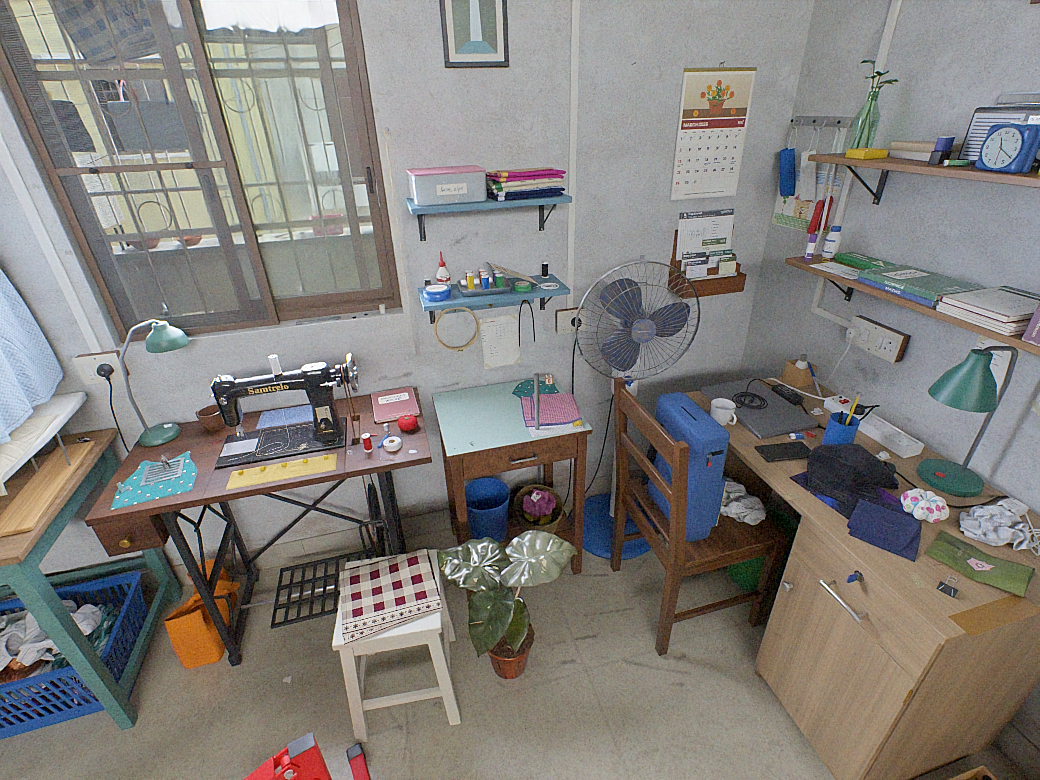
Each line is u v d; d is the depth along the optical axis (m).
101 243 1.582
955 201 1.390
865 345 1.686
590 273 1.949
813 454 1.470
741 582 1.996
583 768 1.481
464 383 2.019
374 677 1.733
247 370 1.762
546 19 1.524
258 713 1.638
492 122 1.613
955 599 1.085
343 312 1.830
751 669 1.725
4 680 1.553
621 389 1.659
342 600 1.465
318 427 1.619
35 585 1.298
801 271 1.943
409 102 1.526
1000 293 1.241
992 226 1.315
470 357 1.974
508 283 1.749
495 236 1.783
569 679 1.710
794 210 1.929
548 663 1.761
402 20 1.430
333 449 1.602
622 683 1.694
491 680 1.714
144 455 1.598
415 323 1.850
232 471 1.516
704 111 1.773
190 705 1.666
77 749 1.558
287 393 1.839
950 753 1.417
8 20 1.313
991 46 1.259
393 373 1.917
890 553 1.198
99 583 1.781
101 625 1.659
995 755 1.484
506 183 1.536
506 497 2.039
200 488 1.451
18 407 1.378
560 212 1.807
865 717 1.257
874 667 1.207
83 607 1.619
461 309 1.858
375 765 1.501
